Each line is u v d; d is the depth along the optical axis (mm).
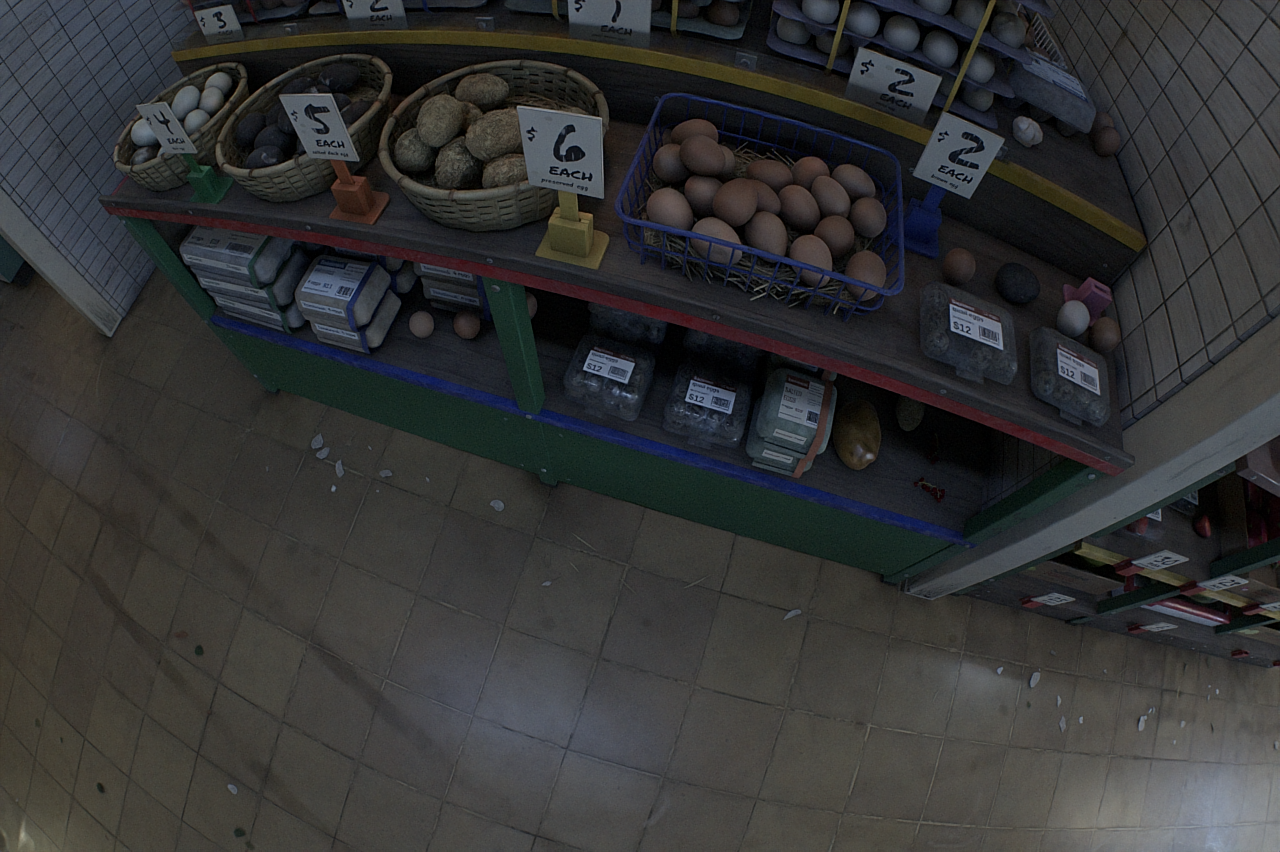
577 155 497
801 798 1049
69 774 975
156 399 1410
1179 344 470
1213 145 390
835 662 1161
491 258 617
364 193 638
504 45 654
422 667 1162
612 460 1065
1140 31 506
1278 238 302
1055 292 634
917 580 1158
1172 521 747
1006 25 447
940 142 513
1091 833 929
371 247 659
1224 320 390
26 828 881
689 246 607
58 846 881
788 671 1157
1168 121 475
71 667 1097
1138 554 729
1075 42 710
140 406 1402
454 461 1338
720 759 1090
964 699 1109
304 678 1141
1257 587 631
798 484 935
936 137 510
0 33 691
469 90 645
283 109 615
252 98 678
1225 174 375
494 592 1227
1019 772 1025
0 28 684
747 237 583
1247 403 353
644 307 617
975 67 495
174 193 717
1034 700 1092
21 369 1475
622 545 1266
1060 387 545
